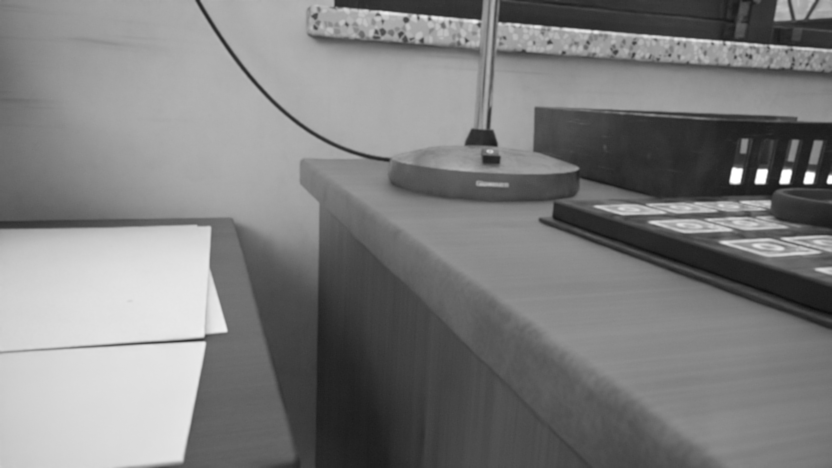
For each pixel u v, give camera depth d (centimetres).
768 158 79.6
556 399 19.1
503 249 30.9
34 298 40.0
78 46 61.7
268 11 66.5
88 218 65.4
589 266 28.5
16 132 61.6
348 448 56.4
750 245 28.0
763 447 14.1
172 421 26.7
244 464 24.4
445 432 33.6
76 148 63.6
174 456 24.3
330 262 61.9
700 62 82.5
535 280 25.9
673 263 28.6
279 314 74.5
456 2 82.7
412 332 38.3
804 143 48.0
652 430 15.2
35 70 61.0
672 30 94.5
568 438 18.6
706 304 23.9
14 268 46.0
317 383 70.9
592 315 22.0
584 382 17.7
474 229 35.2
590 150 58.2
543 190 45.9
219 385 30.5
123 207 66.2
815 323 22.5
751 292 24.8
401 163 48.6
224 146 68.1
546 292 24.4
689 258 28.3
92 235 56.7
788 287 23.9
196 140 67.1
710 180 46.0
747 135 46.0
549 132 64.8
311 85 69.7
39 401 27.8
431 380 35.4
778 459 13.7
